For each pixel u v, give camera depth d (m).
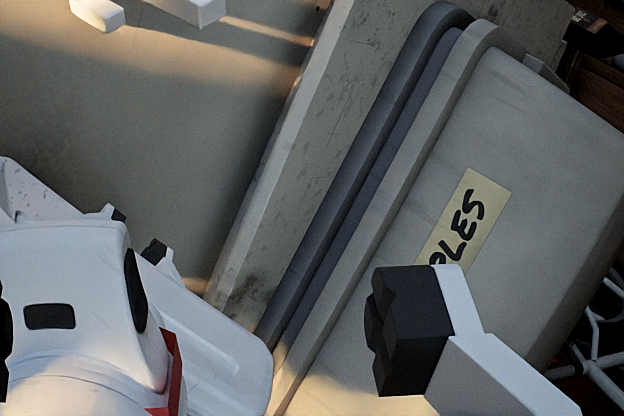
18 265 0.248
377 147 0.685
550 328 0.672
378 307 0.120
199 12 0.392
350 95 0.639
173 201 0.614
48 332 0.253
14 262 0.248
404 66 0.662
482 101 0.645
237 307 0.688
